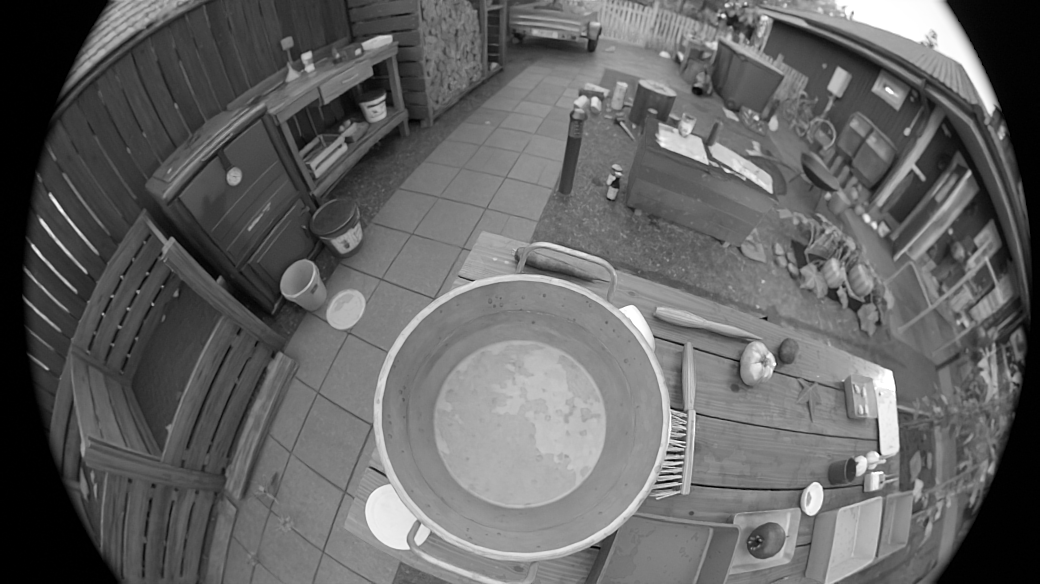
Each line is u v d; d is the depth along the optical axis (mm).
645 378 364
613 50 4648
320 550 761
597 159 2270
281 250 1272
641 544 341
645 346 357
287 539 742
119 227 526
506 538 263
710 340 549
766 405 469
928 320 1652
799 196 2469
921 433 646
